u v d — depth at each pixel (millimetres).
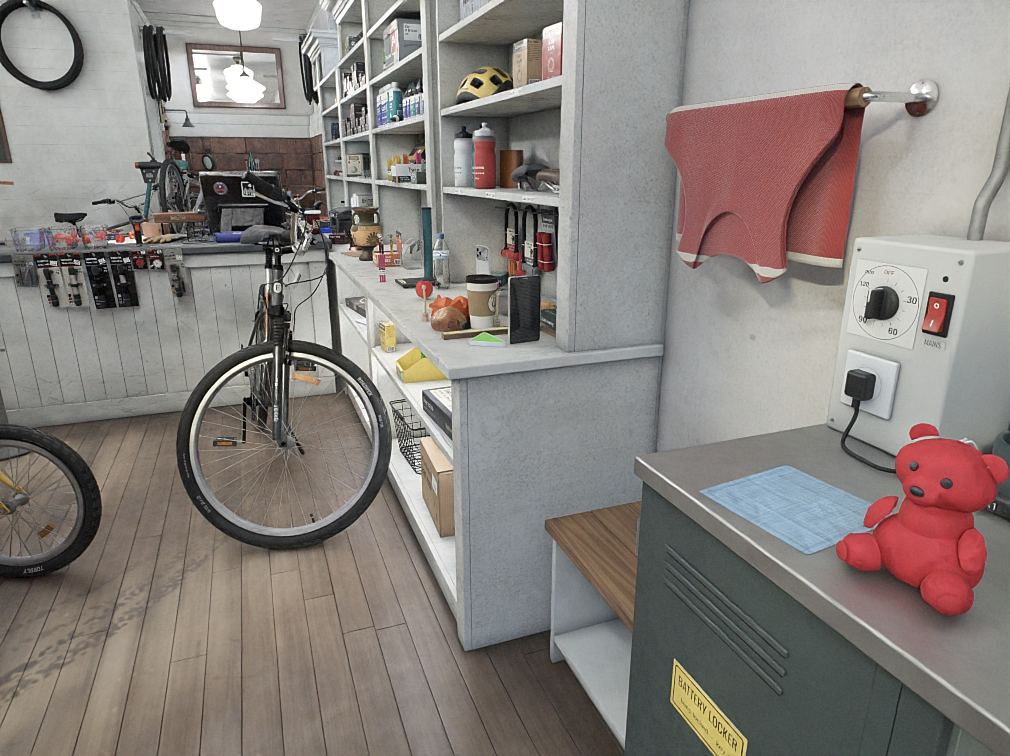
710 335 1560
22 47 5877
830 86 1037
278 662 1756
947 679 538
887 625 601
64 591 2052
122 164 6388
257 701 1628
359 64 4080
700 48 1485
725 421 1543
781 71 1274
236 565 2184
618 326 1677
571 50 1459
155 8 7289
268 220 3778
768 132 1153
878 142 1098
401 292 2441
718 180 1286
